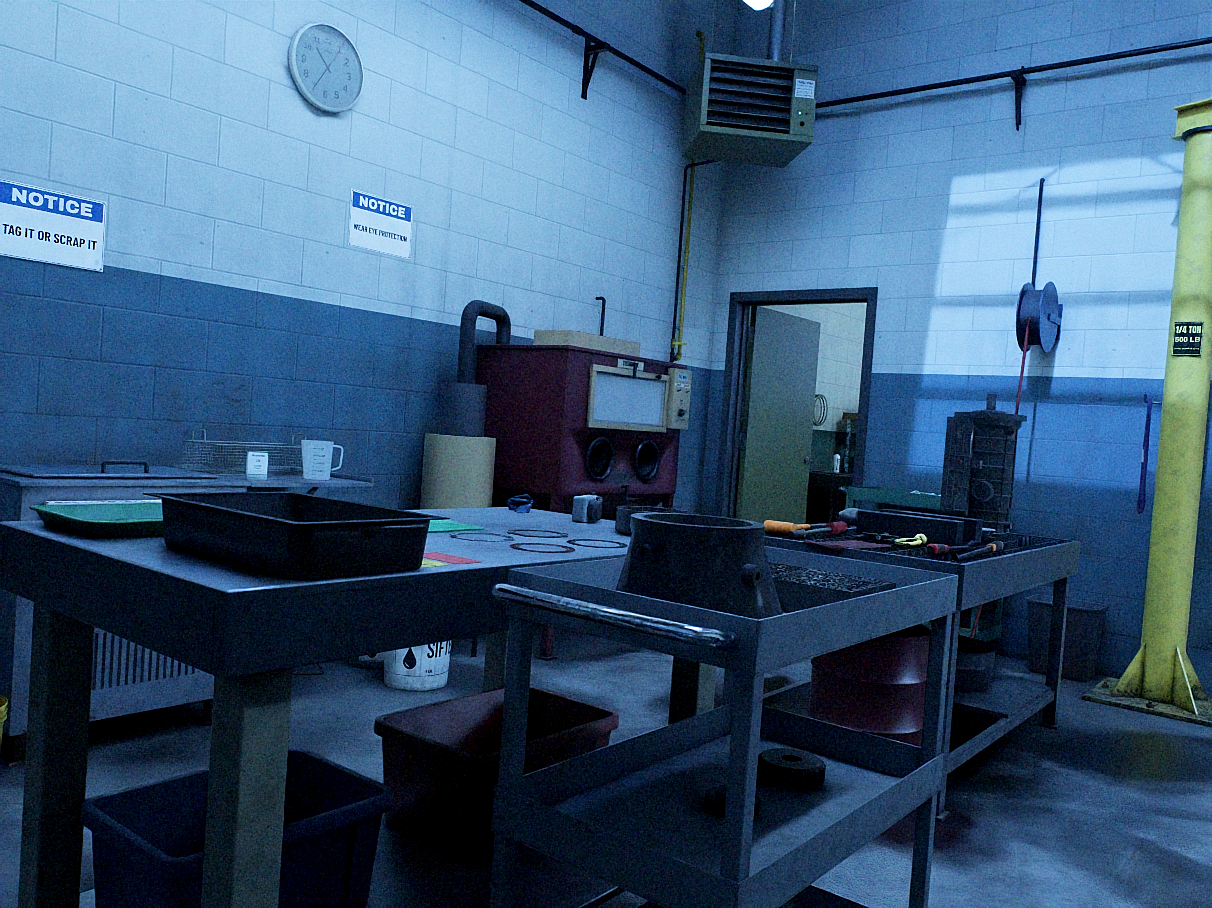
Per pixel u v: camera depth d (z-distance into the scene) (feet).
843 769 6.400
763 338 22.294
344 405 14.274
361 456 14.584
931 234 18.942
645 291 19.877
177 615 4.199
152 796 5.801
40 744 5.435
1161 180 16.480
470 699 7.897
